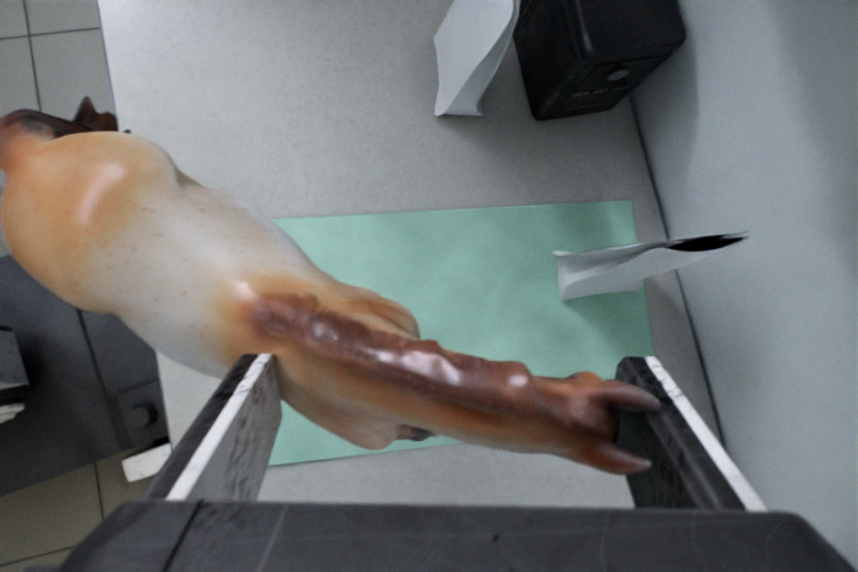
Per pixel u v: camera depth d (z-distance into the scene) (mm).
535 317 604
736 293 561
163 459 1134
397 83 621
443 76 612
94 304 151
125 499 1296
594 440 116
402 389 121
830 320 463
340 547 72
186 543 73
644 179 648
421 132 617
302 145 596
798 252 480
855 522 477
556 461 589
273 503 78
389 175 605
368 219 593
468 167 620
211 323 149
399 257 592
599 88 572
